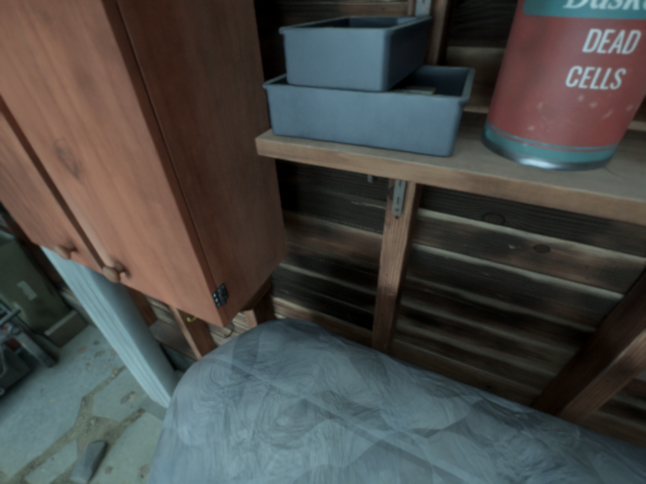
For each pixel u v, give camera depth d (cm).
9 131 46.6
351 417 42.5
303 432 41.1
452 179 25.6
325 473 37.7
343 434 40.7
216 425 42.6
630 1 17.5
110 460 138.8
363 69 24.5
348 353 54.7
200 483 39.2
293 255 84.5
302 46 25.7
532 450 39.4
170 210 39.3
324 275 83.6
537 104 22.8
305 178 67.5
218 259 48.1
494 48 40.4
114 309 102.7
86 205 49.5
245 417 42.9
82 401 160.7
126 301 106.2
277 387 46.1
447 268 64.8
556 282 55.7
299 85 27.9
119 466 136.9
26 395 163.3
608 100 20.8
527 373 72.1
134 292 147.7
